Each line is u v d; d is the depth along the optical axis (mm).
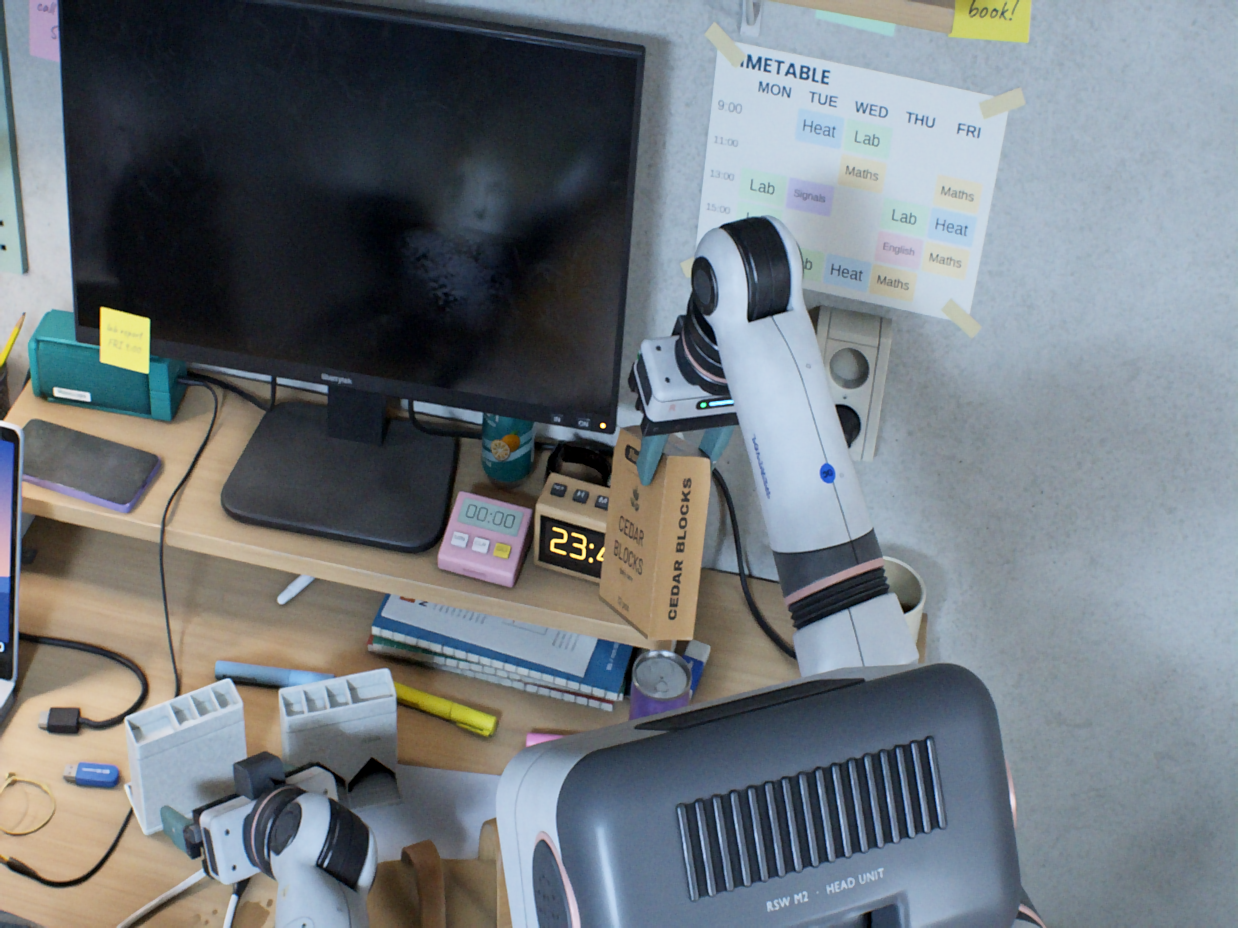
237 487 1775
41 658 1760
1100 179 1653
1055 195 1669
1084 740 1968
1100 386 1756
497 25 1563
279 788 1436
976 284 1728
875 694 708
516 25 1687
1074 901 2085
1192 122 1608
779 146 1696
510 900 760
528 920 736
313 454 1820
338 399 1819
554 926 687
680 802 670
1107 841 2032
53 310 1862
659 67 1681
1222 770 1954
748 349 1318
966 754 709
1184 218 1655
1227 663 1885
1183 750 1951
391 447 1837
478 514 1748
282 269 1686
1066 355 1747
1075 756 1981
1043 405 1778
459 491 1818
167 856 1601
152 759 1580
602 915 663
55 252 1906
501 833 760
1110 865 2049
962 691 715
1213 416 1748
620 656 1784
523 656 1768
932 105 1647
